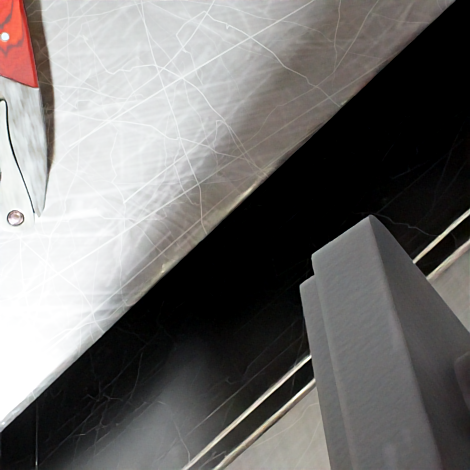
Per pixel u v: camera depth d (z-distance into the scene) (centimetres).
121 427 41.9
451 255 34.0
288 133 36.7
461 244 34.0
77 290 37.7
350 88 36.4
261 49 35.6
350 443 7.0
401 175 39.3
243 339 39.7
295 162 46.1
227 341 40.4
